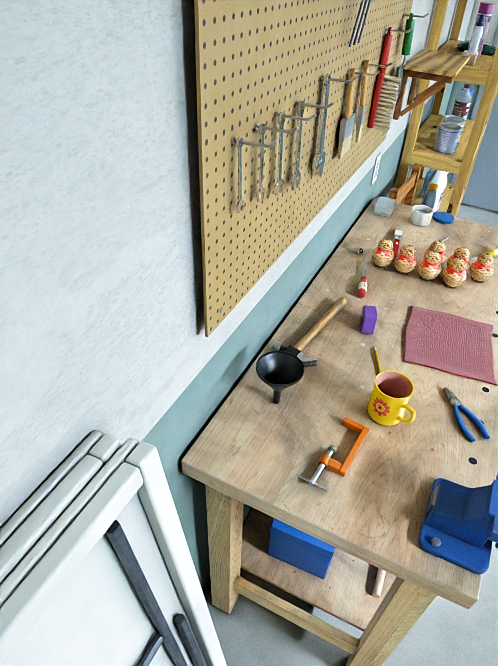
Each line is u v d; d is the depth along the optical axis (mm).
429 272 1523
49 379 576
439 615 1592
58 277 535
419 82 2139
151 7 523
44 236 497
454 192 2347
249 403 1145
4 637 480
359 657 1291
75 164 503
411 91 2056
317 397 1166
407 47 1478
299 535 1356
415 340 1331
